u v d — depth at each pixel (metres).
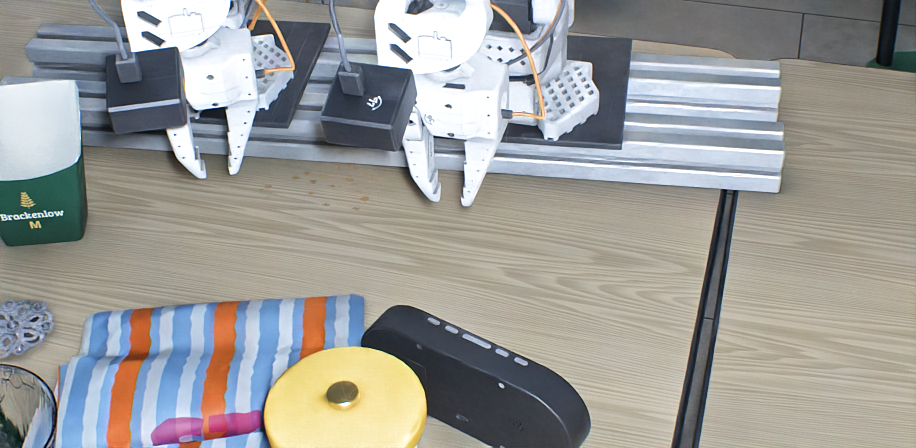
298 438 0.645
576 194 1.000
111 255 0.974
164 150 1.070
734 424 0.819
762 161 0.970
